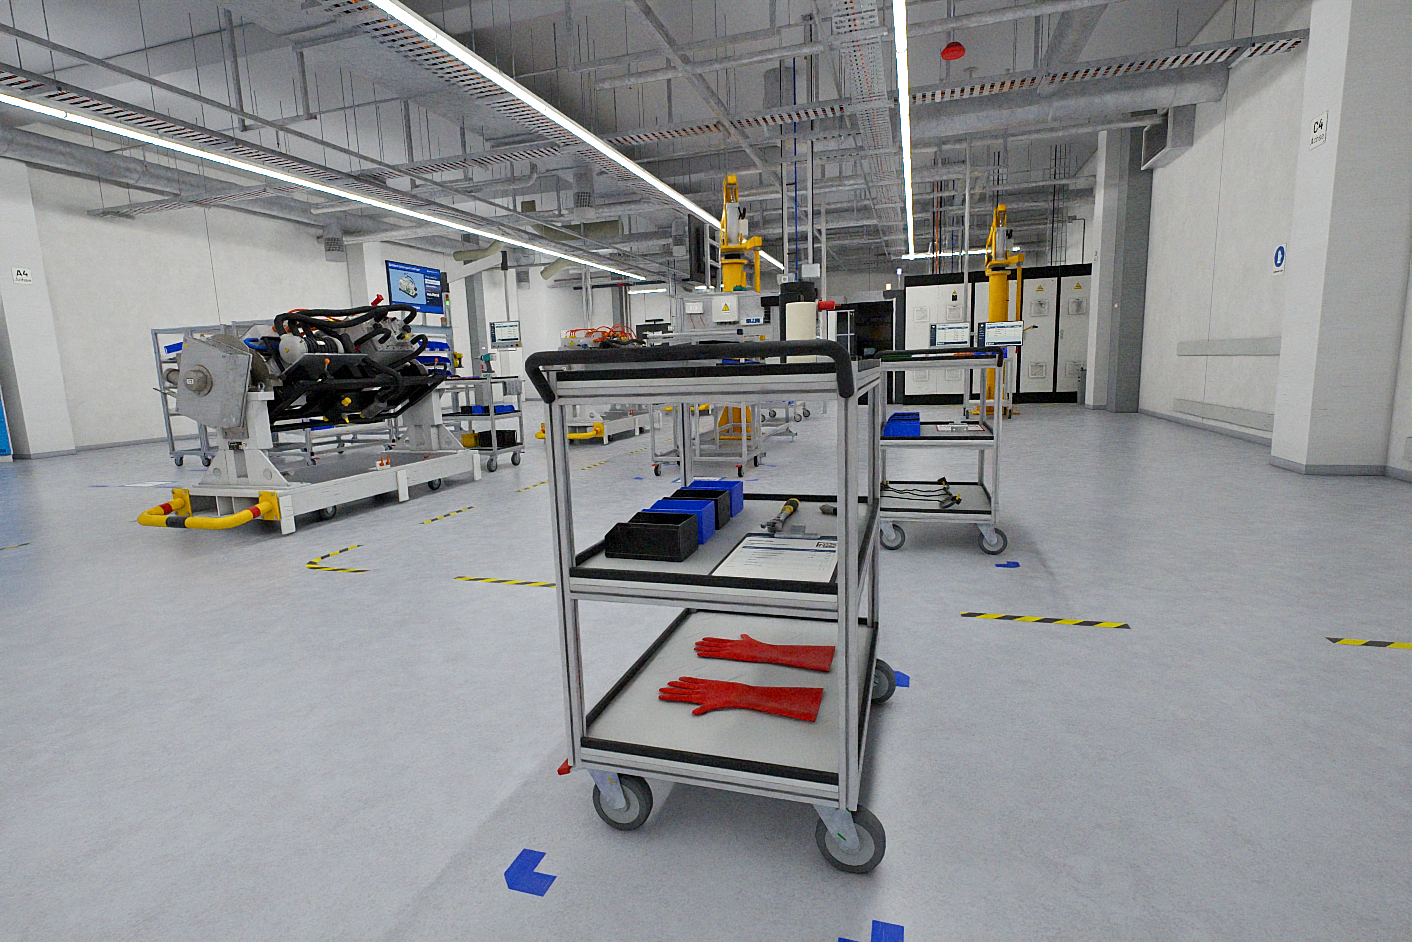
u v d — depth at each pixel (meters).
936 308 12.680
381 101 7.916
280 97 8.815
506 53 7.819
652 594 1.223
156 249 10.805
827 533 1.522
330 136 10.310
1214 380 7.387
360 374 4.748
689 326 6.182
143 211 9.871
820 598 1.131
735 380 1.117
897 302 13.177
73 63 7.684
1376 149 4.438
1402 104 4.366
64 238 9.639
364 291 14.399
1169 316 8.729
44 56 7.498
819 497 1.862
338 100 8.978
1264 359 6.330
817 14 5.182
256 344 4.433
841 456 1.085
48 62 7.639
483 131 8.317
